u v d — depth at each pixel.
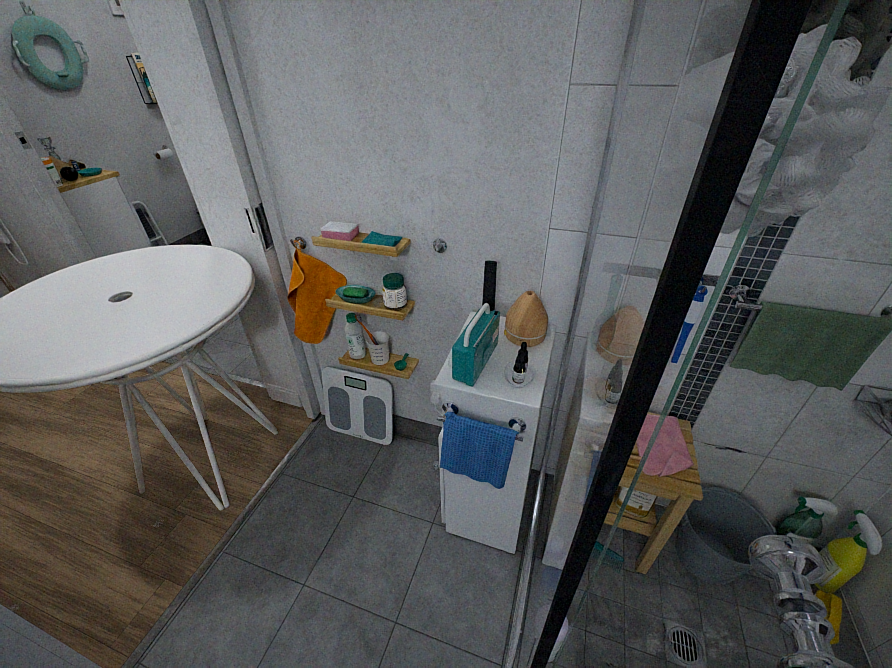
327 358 1.564
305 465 1.556
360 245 1.095
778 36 0.084
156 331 1.012
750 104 0.092
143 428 1.720
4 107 1.503
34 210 1.640
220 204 1.301
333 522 1.372
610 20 0.737
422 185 1.043
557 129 0.872
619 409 0.156
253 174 1.178
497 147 0.932
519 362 0.899
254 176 1.183
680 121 0.150
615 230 0.338
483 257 1.102
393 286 1.167
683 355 1.061
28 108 2.145
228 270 1.267
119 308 1.102
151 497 1.460
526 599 0.769
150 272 1.267
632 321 0.173
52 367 0.909
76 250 1.791
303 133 1.069
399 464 1.551
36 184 1.621
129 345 0.968
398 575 1.234
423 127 0.960
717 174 0.101
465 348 0.882
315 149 1.084
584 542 0.208
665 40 0.240
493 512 1.171
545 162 0.916
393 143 1.006
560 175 0.912
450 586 1.207
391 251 1.074
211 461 1.357
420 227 1.113
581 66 0.789
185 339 0.989
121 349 0.956
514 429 0.907
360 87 0.956
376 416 1.576
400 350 1.409
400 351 1.411
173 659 1.078
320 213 1.195
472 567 1.248
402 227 1.131
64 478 1.531
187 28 0.950
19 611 1.176
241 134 1.114
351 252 1.235
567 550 0.254
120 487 1.495
